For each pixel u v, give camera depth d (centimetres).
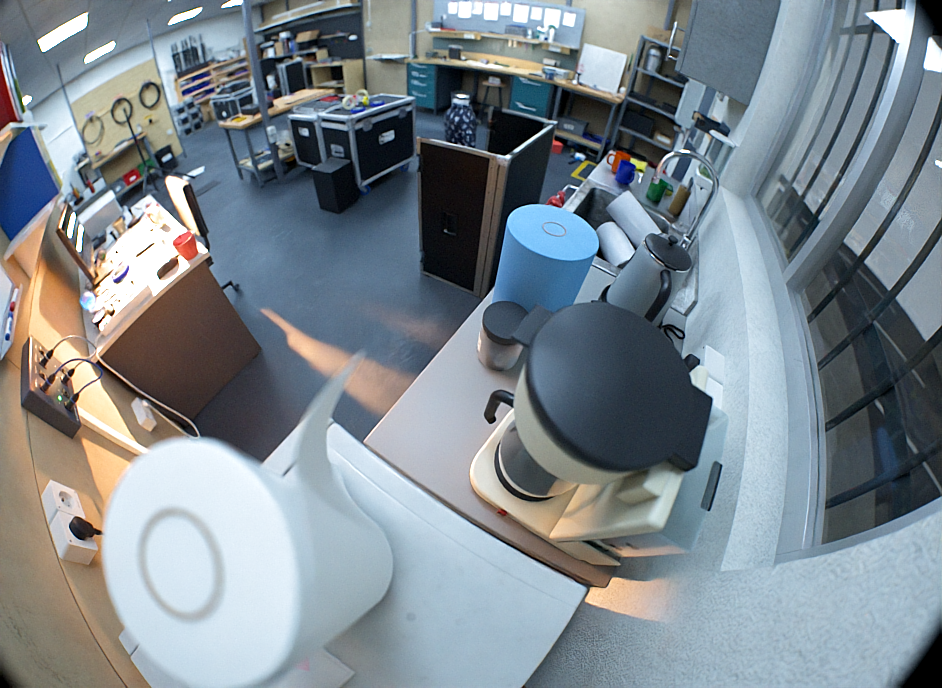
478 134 378.5
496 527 45.9
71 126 237.6
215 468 9.3
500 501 45.0
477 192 143.1
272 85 533.7
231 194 278.7
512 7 292.7
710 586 20.0
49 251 69.7
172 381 116.5
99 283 96.4
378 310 187.8
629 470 20.7
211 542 7.5
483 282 185.2
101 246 108.1
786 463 26.8
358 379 160.0
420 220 174.2
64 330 61.5
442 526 27.5
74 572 15.4
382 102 221.6
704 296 68.4
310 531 9.6
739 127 71.0
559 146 349.5
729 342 46.2
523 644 20.3
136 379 97.0
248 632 5.9
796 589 9.9
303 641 6.6
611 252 108.6
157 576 6.2
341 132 215.4
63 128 221.9
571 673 27.2
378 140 238.6
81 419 46.4
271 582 7.3
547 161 188.6
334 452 31.3
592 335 27.4
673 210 111.0
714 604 17.5
